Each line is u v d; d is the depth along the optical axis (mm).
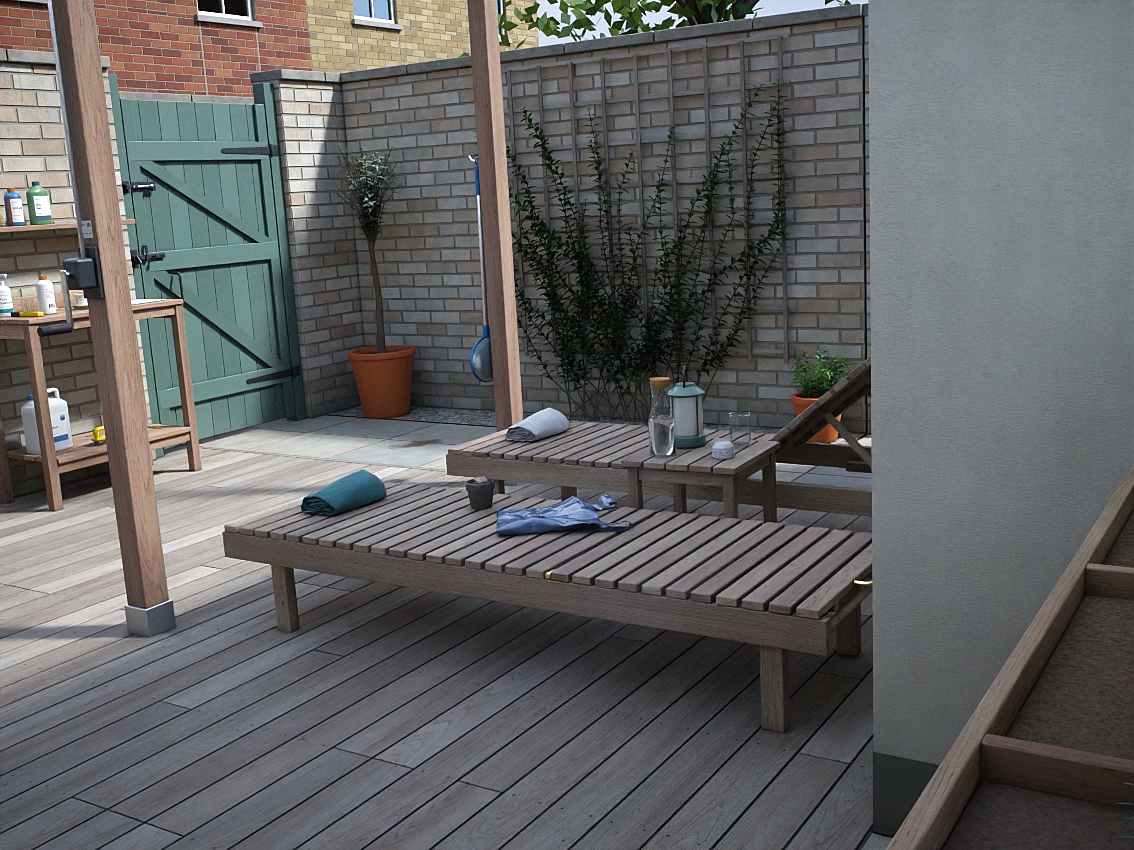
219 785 2715
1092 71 1905
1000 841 928
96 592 4160
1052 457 2052
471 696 3119
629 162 6394
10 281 5574
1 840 2528
